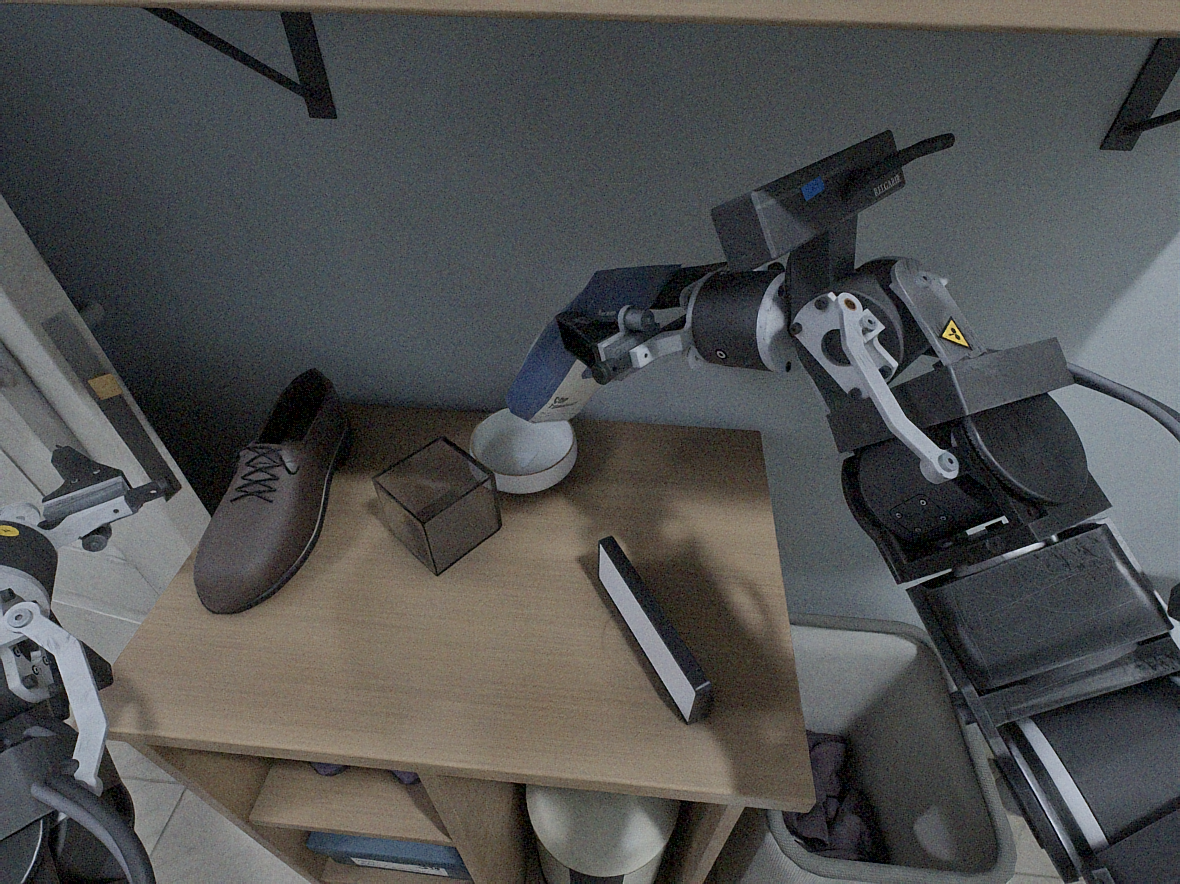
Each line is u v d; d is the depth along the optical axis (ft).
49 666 0.961
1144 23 0.609
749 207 0.845
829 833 3.210
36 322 1.568
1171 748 0.737
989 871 2.219
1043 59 1.522
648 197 1.843
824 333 0.991
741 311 1.099
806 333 1.015
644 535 1.971
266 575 1.756
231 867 3.744
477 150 1.795
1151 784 0.733
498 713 1.557
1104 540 0.777
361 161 1.847
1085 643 0.767
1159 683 0.803
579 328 1.266
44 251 2.164
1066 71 1.534
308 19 1.596
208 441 2.768
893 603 3.135
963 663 0.837
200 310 2.277
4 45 1.717
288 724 1.532
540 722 1.541
